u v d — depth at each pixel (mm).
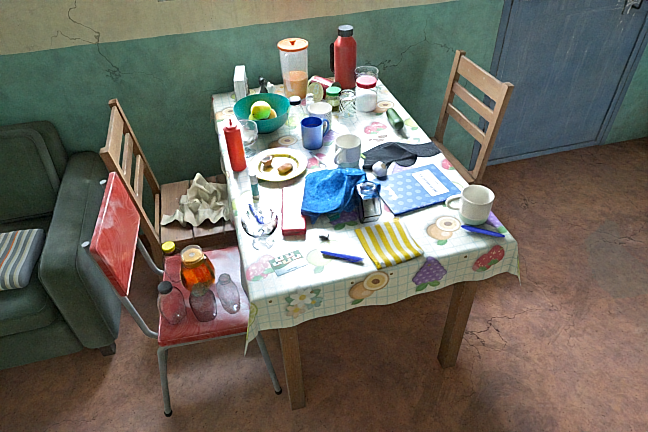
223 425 1697
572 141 2936
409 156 1621
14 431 1703
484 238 1313
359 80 1841
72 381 1849
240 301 1563
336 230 1356
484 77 1896
